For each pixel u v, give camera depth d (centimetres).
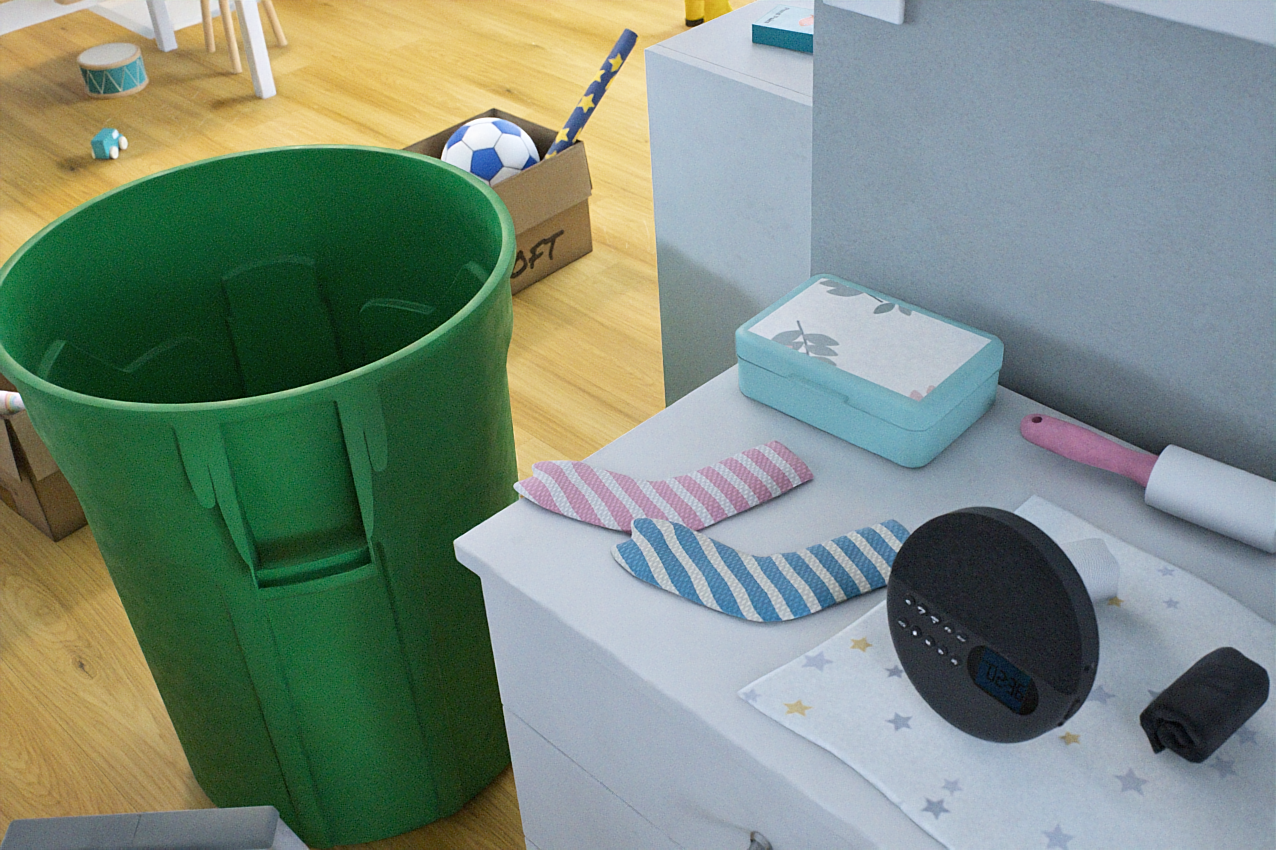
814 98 134.1
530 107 392.2
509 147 308.1
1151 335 118.9
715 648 106.2
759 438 126.3
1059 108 115.3
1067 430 118.9
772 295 165.2
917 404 117.9
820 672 103.2
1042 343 127.7
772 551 114.4
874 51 126.3
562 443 270.2
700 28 165.8
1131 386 122.8
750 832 105.9
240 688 178.9
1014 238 124.6
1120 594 108.1
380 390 155.5
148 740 216.6
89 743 216.7
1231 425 117.3
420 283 204.8
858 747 97.4
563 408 279.2
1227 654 96.0
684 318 179.4
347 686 179.3
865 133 131.5
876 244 136.9
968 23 117.9
